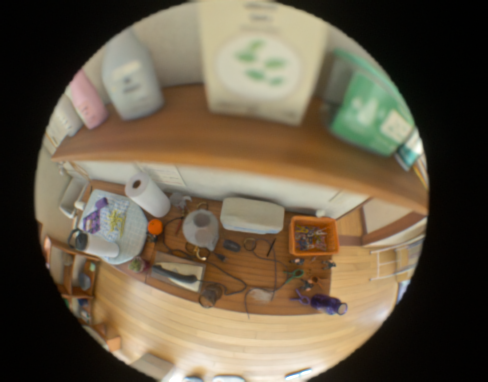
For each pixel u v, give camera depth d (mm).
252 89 122
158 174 578
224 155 121
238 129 139
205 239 339
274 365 681
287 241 605
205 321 970
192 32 128
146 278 527
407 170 118
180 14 88
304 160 118
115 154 135
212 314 1005
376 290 893
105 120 190
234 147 126
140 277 526
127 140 143
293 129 140
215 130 139
